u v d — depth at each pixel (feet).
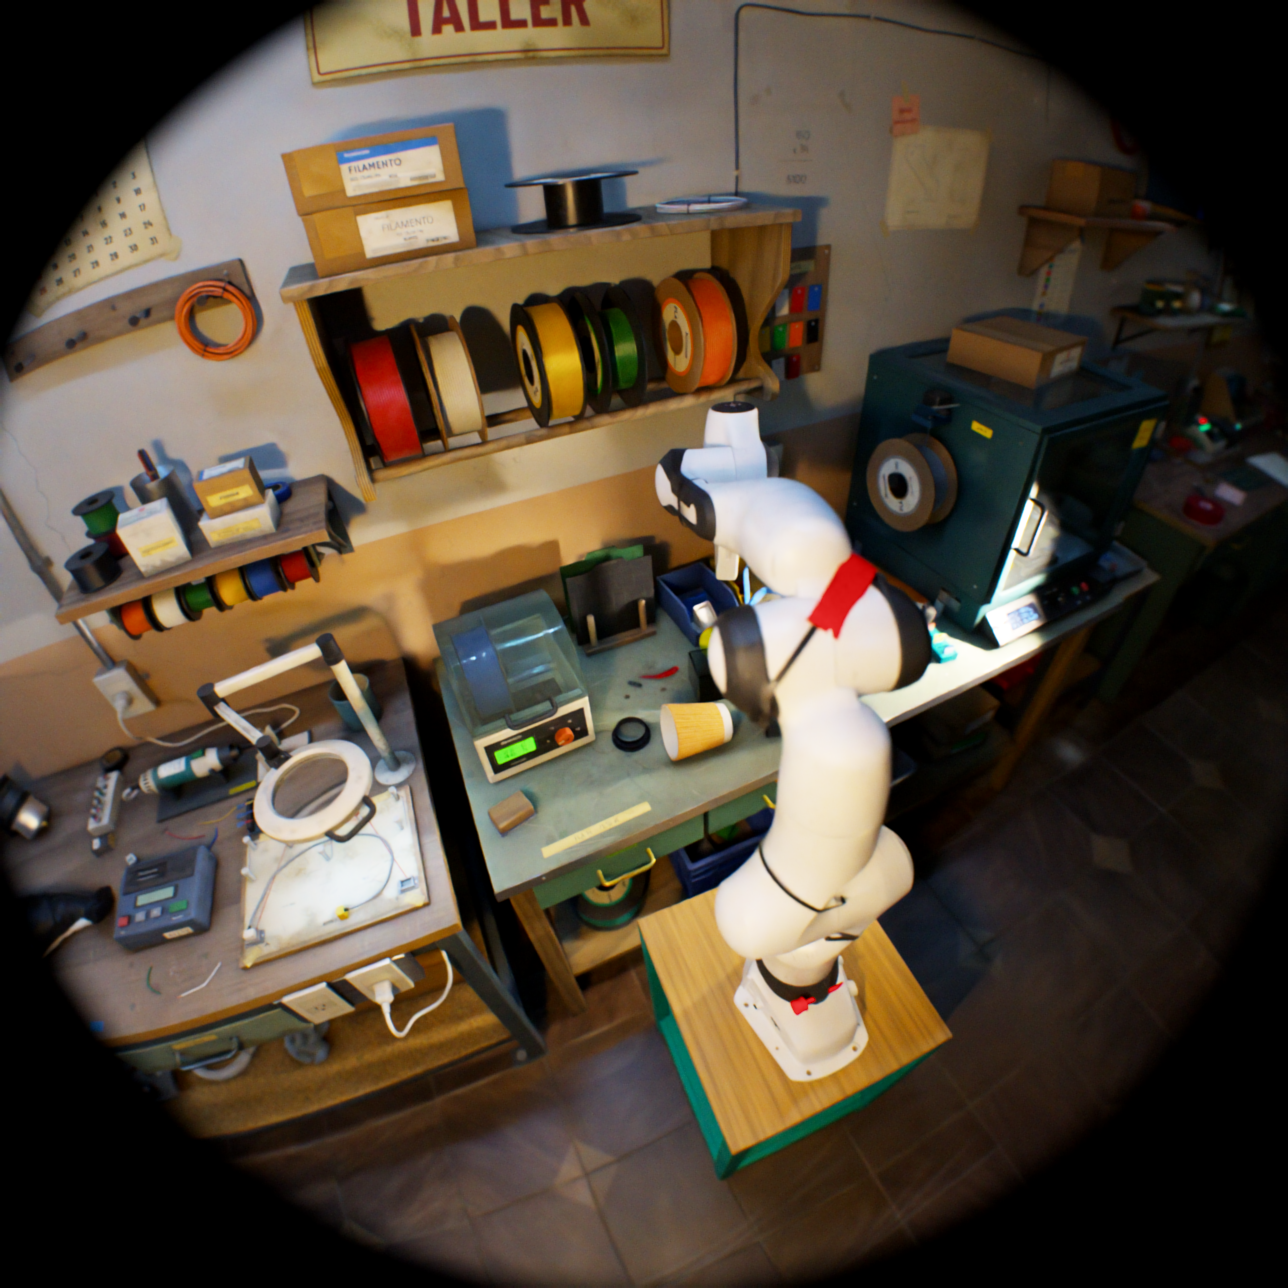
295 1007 2.690
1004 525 3.683
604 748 3.742
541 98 2.794
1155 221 4.361
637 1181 3.939
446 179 2.260
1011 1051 4.353
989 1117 4.003
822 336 4.284
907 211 3.974
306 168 2.051
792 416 4.635
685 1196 3.842
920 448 4.017
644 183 3.244
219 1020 2.673
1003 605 4.201
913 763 5.281
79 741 3.665
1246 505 5.659
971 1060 4.351
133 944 2.685
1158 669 7.326
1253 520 5.491
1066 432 3.284
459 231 2.422
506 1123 4.279
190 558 2.815
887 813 5.316
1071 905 5.209
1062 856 5.592
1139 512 5.894
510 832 3.327
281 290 2.220
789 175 3.527
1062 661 4.991
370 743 3.763
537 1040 4.416
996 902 5.331
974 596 4.101
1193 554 5.468
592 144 3.020
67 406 2.648
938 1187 3.675
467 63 2.571
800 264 3.882
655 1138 4.161
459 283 3.176
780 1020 2.723
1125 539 6.137
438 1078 4.540
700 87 3.037
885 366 4.176
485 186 2.944
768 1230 3.612
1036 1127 3.866
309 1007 2.737
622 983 5.088
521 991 5.074
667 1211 3.770
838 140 3.502
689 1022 2.949
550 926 3.758
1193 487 5.972
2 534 2.785
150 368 2.752
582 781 3.567
